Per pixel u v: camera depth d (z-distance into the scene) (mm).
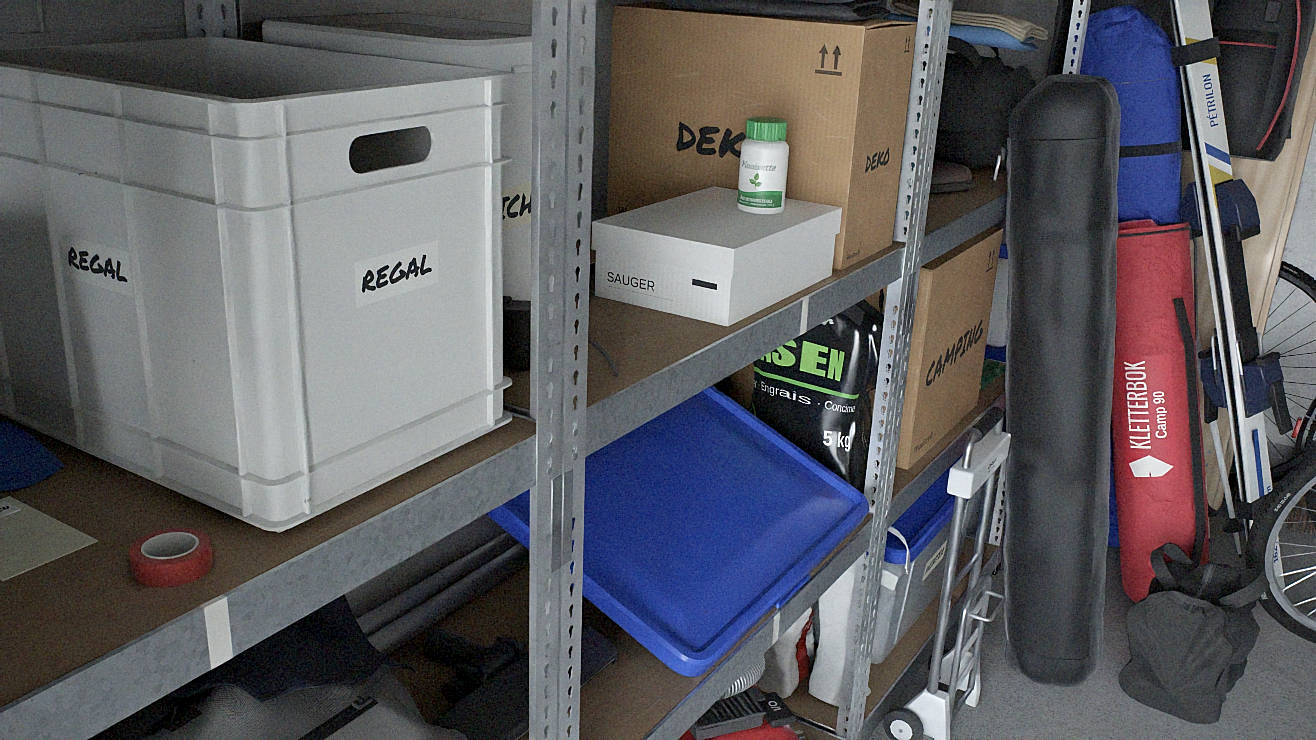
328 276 847
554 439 1077
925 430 2178
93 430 964
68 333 941
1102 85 2044
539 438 1056
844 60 1548
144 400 909
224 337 831
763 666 1858
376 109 850
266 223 789
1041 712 2334
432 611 1579
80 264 906
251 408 836
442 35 1173
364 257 873
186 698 1194
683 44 1672
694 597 1594
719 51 1644
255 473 855
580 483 1132
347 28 1133
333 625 1304
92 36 1106
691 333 1348
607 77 1830
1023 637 2360
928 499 2433
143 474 927
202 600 780
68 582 793
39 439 1006
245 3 1214
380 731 1090
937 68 1718
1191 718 2306
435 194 923
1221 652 2251
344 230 850
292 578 835
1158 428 2573
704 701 1512
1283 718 2343
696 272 1377
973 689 2322
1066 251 2106
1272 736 2287
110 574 805
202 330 843
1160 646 2314
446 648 1488
